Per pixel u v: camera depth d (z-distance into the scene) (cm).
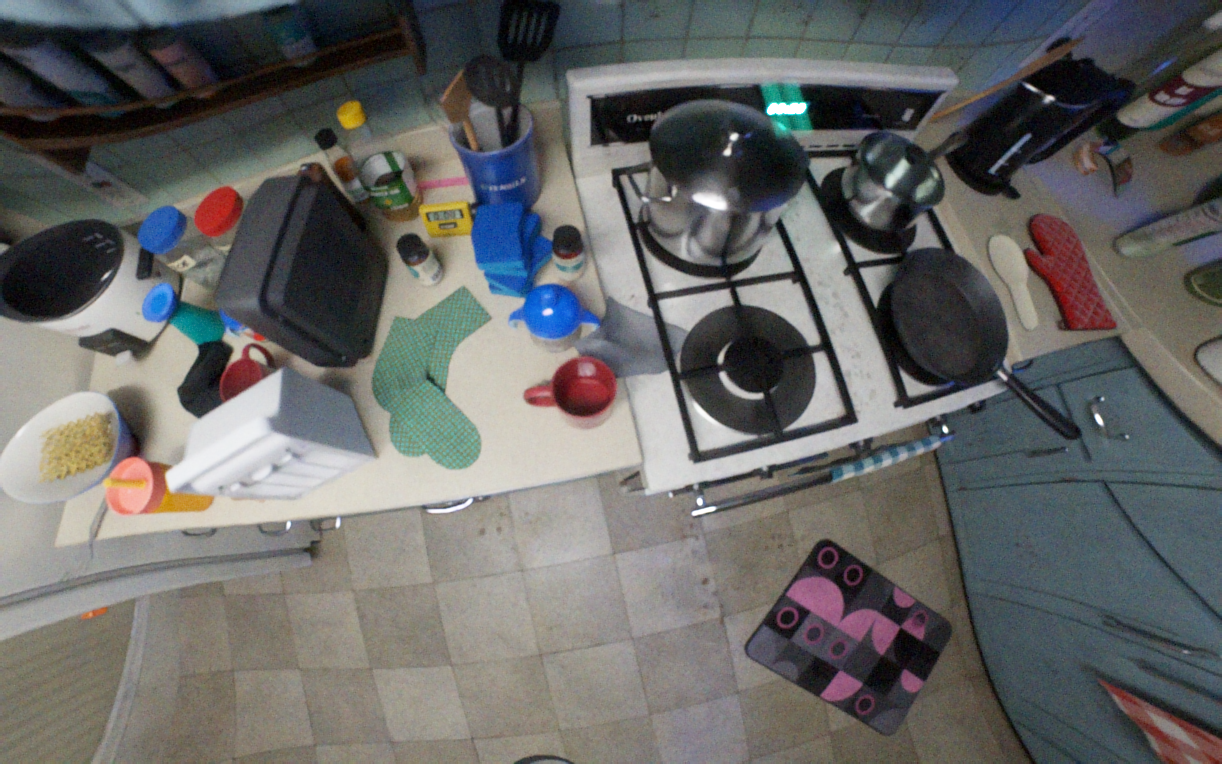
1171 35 75.5
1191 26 75.1
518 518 146.0
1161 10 69.7
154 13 21.7
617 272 74.2
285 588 136.4
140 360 66.9
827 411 67.1
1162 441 70.8
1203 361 65.3
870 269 74.8
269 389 44.9
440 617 135.7
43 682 100.4
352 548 142.0
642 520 145.8
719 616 135.8
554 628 135.2
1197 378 65.3
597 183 79.7
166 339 68.2
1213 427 65.0
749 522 145.2
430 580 139.4
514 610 136.9
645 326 70.6
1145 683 83.1
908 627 129.4
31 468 54.0
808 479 77.2
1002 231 75.4
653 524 145.4
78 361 65.8
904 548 140.4
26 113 43.5
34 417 54.9
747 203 54.7
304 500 60.3
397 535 143.8
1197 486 70.0
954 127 84.4
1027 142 65.3
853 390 68.1
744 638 133.2
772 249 75.7
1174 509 71.7
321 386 55.5
